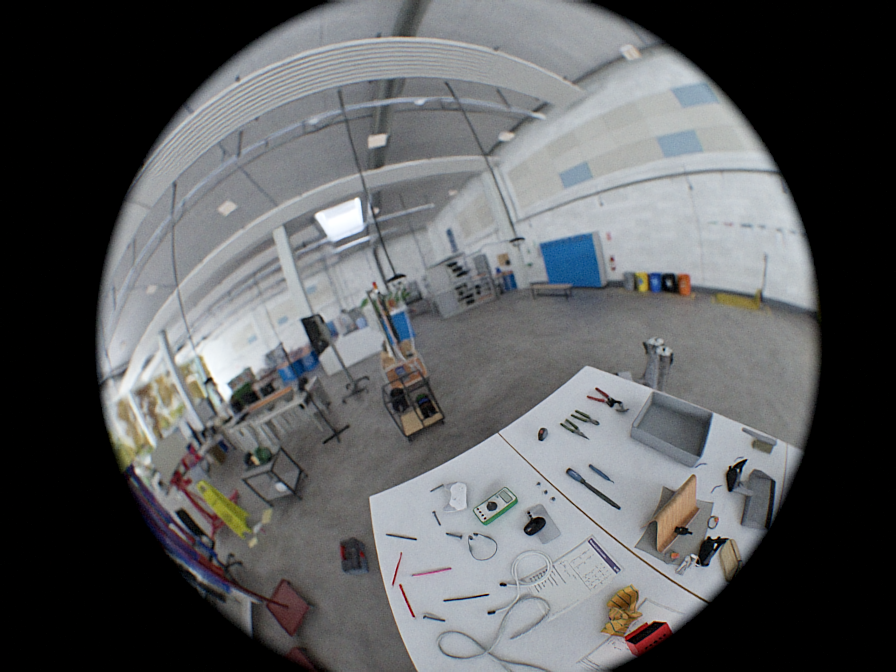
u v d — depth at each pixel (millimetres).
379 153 4058
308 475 2074
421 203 11074
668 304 2989
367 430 2880
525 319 5209
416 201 10455
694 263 2560
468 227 11437
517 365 3311
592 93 1918
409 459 2119
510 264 9630
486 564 444
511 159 6086
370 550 1060
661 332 2381
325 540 1115
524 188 6480
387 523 694
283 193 3967
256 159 1940
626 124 1977
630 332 2814
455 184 9613
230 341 11453
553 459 803
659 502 351
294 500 1611
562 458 786
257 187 2854
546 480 717
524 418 1131
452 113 3604
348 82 1170
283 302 13519
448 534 599
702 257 2273
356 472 2057
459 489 784
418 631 180
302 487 1846
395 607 281
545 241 7126
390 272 16961
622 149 2629
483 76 1782
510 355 3713
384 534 634
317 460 2379
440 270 7616
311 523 1301
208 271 3263
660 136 1468
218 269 3840
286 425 3744
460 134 4868
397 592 351
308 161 3336
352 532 1242
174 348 4757
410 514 733
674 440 519
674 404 629
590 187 4279
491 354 4018
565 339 3509
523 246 8366
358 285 16093
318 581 637
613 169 3267
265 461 1533
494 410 2504
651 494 403
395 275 3034
